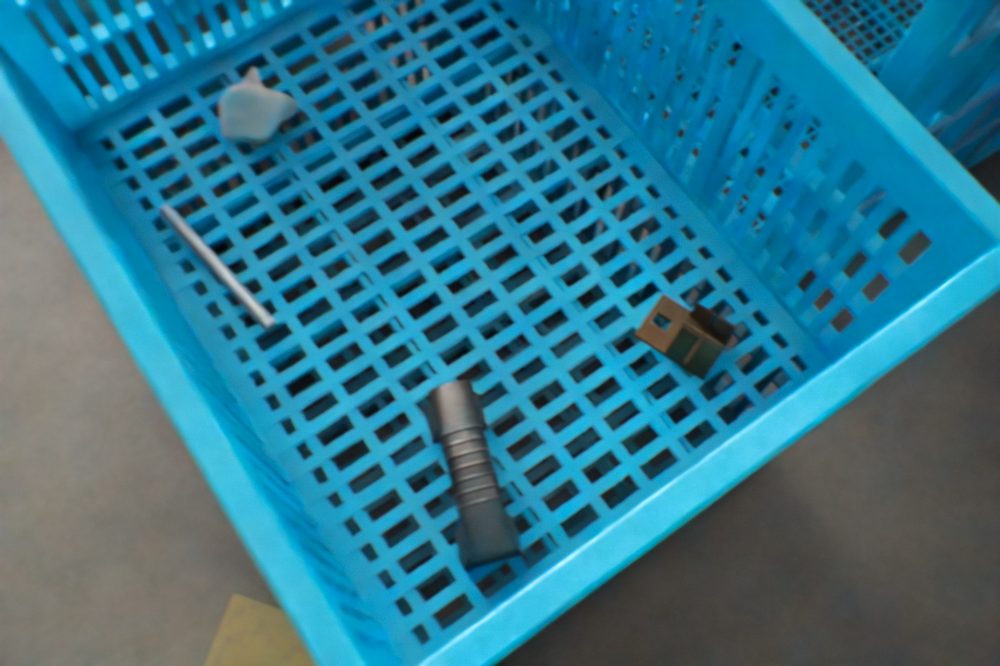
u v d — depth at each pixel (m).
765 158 0.756
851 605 0.647
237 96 0.524
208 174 0.682
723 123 0.470
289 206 0.732
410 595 0.467
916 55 0.431
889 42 0.807
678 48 0.467
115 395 0.693
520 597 0.306
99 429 0.684
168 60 0.565
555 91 0.568
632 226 0.538
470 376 0.700
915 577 0.654
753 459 0.323
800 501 0.671
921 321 0.341
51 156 0.361
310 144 0.767
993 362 0.709
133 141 0.553
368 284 0.527
